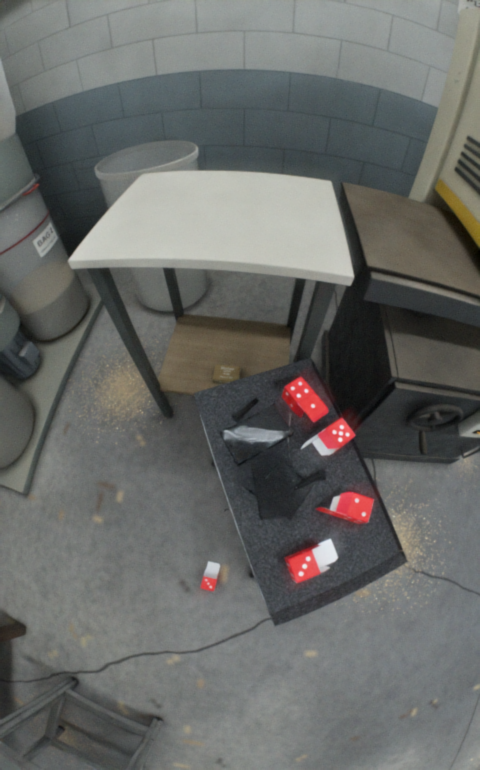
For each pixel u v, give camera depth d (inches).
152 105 37.50
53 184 52.57
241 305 66.21
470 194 18.48
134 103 36.84
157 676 31.87
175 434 51.78
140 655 33.59
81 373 58.09
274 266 19.94
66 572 39.58
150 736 22.20
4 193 30.59
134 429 52.22
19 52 20.19
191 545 42.84
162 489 47.14
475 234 18.77
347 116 35.69
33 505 44.79
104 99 35.29
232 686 31.35
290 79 31.39
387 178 44.83
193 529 44.08
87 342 62.00
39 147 42.91
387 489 46.33
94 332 63.33
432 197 25.99
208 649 34.64
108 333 63.04
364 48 22.78
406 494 45.68
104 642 34.20
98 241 22.15
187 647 34.73
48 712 24.90
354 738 24.05
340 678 31.11
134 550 42.19
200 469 48.81
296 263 19.96
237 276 71.10
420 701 26.10
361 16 17.09
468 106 13.95
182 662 33.38
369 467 48.36
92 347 61.28
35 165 47.02
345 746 23.27
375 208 24.06
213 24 22.61
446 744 18.14
